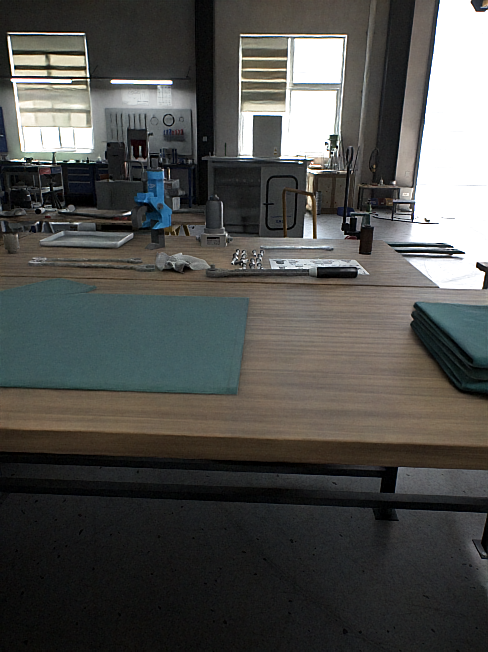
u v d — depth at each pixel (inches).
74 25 391.99
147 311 45.38
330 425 27.57
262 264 65.00
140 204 71.39
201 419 27.97
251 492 61.86
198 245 76.71
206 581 58.23
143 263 64.51
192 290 52.84
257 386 31.92
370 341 39.65
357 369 34.60
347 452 26.44
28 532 65.15
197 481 75.52
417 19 380.25
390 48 382.06
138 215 69.44
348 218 359.90
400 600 56.20
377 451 26.34
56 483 62.96
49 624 52.77
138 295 50.08
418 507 60.87
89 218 139.53
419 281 57.86
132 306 46.72
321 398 30.52
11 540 63.80
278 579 58.66
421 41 384.96
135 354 36.04
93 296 49.59
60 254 68.96
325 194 377.99
